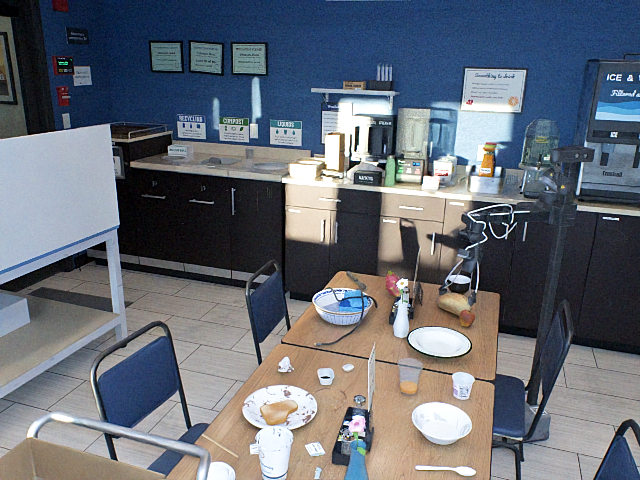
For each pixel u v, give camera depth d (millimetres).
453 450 1455
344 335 2033
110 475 1105
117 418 1704
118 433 1201
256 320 2266
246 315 3865
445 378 1785
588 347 3534
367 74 4046
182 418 2751
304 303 4075
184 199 4163
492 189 3428
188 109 4596
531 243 3372
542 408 1957
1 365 2743
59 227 2765
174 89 4582
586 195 3251
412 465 1398
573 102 3673
